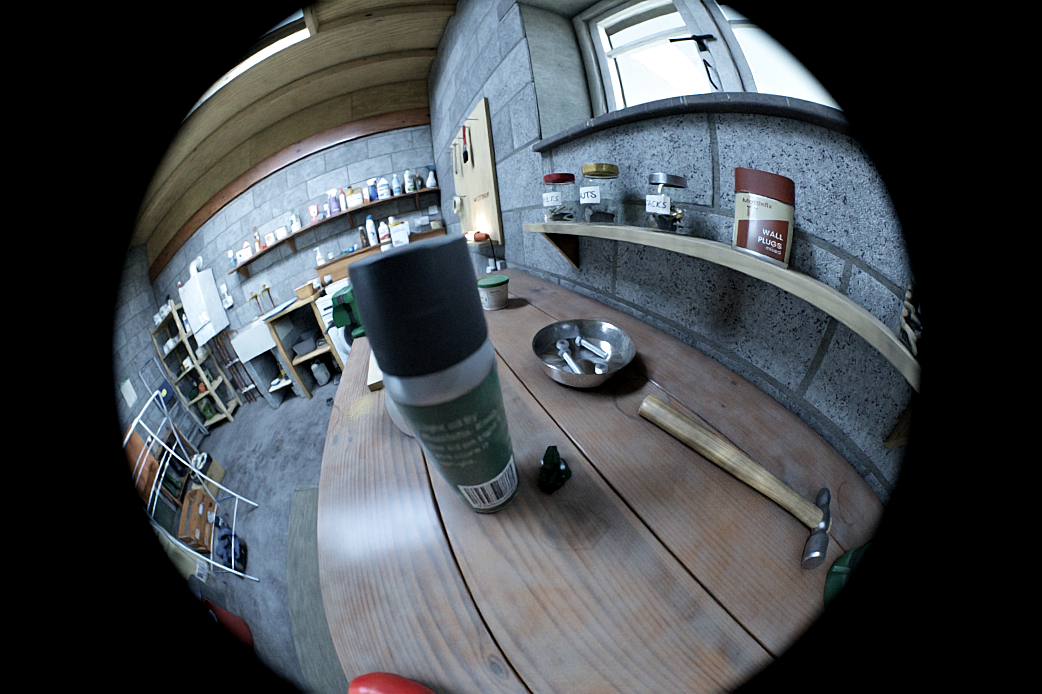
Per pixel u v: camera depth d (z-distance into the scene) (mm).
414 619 83
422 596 103
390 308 73
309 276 1636
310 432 1300
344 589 89
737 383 253
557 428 250
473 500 154
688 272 317
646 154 275
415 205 1855
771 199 97
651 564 110
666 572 99
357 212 1616
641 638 56
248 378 1548
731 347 278
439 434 105
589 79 391
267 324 1185
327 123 938
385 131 1304
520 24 203
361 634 54
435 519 167
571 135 368
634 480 181
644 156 281
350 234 1683
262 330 1196
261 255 1224
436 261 73
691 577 86
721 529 110
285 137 749
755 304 219
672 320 385
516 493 183
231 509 493
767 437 164
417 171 1684
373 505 173
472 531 158
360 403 309
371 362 381
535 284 713
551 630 80
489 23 250
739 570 68
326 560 108
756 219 124
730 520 112
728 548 91
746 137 108
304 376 1705
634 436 224
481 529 160
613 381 305
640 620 71
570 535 149
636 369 320
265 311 1473
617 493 176
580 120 490
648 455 201
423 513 172
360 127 1138
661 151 247
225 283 1030
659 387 283
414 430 109
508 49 321
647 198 253
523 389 312
